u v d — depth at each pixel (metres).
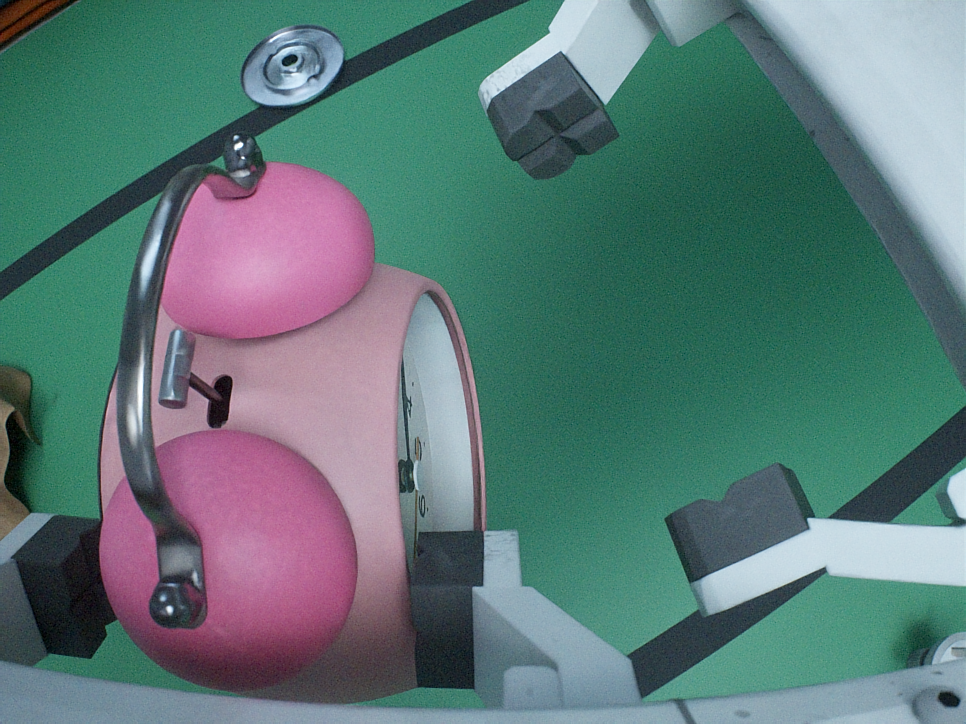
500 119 0.120
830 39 0.083
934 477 0.416
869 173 0.105
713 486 0.428
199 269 0.093
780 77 0.116
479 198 0.505
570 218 0.495
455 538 0.101
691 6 0.118
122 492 0.081
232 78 0.564
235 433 0.087
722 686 0.389
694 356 0.456
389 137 0.529
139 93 0.571
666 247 0.483
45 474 0.462
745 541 0.086
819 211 0.484
